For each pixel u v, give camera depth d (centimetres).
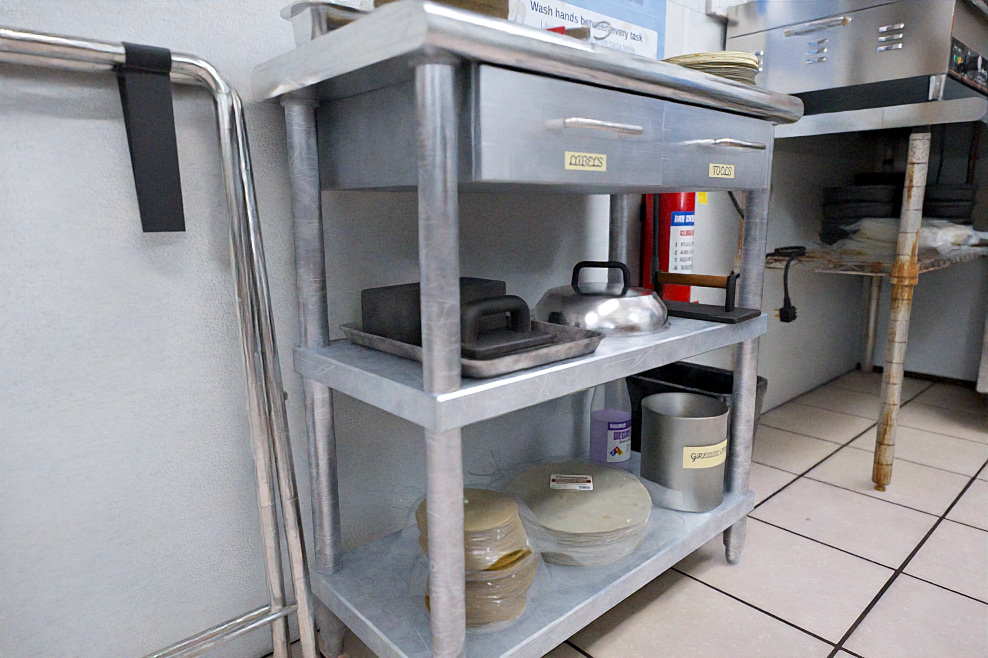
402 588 90.4
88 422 77.4
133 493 82.0
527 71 65.8
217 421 88.1
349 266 98.9
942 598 111.1
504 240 120.6
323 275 87.0
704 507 112.5
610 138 75.8
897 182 200.3
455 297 64.6
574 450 144.0
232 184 78.3
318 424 89.6
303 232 84.5
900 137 155.6
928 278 243.5
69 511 77.3
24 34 63.6
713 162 92.4
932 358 245.9
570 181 72.0
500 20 60.7
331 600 90.8
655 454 113.7
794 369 223.9
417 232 106.7
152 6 76.2
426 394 65.9
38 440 74.2
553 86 68.1
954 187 178.6
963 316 236.7
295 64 73.5
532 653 80.2
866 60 138.3
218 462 89.0
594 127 67.8
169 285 81.6
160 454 83.6
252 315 81.0
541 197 125.8
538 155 67.9
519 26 62.3
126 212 77.2
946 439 186.6
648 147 81.2
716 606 109.4
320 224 85.7
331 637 95.9
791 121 107.0
